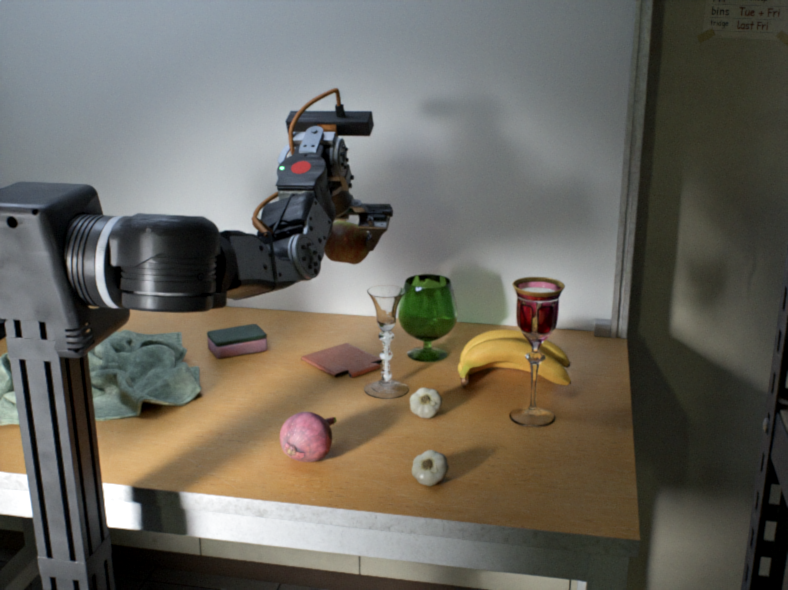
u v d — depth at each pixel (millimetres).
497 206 1790
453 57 1720
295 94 1797
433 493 1268
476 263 1833
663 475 2056
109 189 1934
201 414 1492
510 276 1828
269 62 1788
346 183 1379
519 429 1443
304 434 1308
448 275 1851
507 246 1810
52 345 1042
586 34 1663
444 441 1407
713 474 2032
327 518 1241
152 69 1836
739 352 1938
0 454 1369
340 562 2290
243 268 1082
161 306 975
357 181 1827
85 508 1130
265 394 1562
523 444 1397
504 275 1830
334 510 1235
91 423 1127
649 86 1811
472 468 1331
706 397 1982
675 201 1869
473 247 1824
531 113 1724
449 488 1280
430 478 1270
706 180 1845
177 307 980
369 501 1249
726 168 1830
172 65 1826
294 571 2408
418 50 1728
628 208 1721
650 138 1840
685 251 1896
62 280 986
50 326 1037
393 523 1223
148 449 1384
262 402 1533
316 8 1739
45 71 1880
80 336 1006
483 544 1219
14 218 985
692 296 1921
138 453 1372
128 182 1921
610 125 1704
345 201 1414
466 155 1771
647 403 2011
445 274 1852
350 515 1232
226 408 1512
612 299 1803
